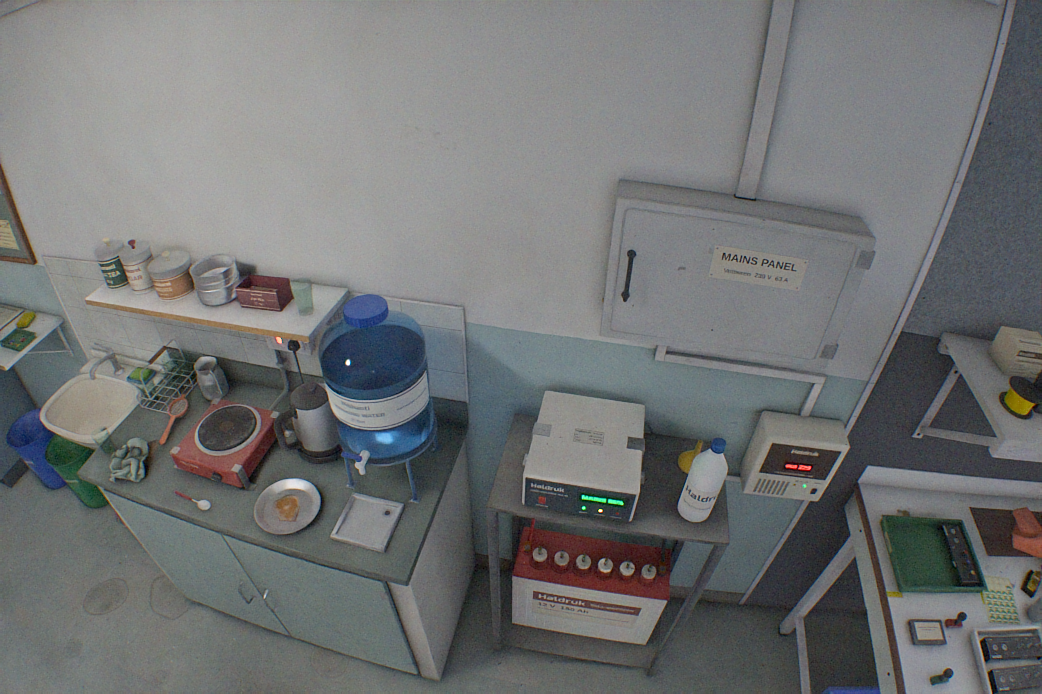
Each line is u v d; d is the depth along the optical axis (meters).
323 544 1.302
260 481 1.445
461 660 1.853
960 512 1.415
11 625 1.636
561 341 1.428
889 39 0.846
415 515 1.395
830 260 1.034
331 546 1.300
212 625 1.851
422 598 1.434
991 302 1.103
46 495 2.215
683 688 1.775
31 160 1.385
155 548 1.600
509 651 1.892
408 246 1.341
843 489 1.563
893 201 1.032
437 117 1.130
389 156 1.204
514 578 1.690
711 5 0.894
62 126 1.288
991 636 1.074
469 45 1.024
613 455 1.302
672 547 1.884
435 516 1.474
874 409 1.362
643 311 1.196
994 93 0.840
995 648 1.045
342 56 1.075
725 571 1.926
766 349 1.191
